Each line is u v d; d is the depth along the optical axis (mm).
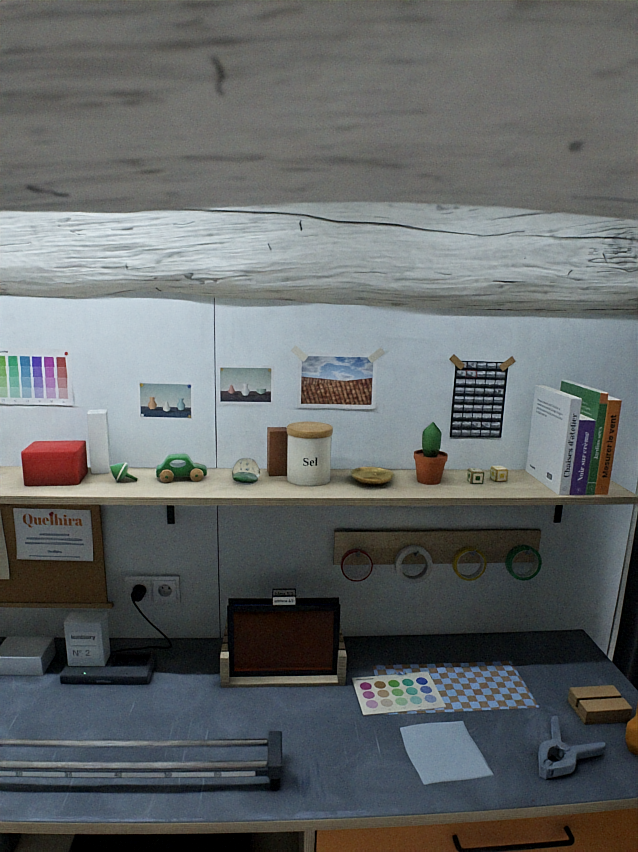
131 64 418
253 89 448
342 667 1443
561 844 1131
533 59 425
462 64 428
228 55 415
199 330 1457
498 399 1552
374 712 1357
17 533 1523
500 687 1458
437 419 1554
